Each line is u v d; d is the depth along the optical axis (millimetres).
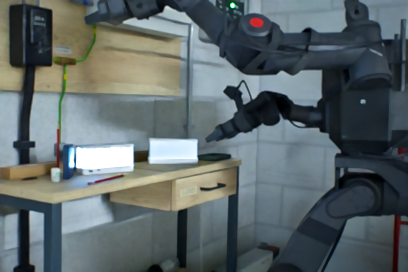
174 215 2073
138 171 1481
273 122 1747
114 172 1438
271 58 1137
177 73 2004
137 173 1441
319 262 1440
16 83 1369
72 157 1342
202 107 2210
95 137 1661
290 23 2564
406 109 1304
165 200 1537
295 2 2545
